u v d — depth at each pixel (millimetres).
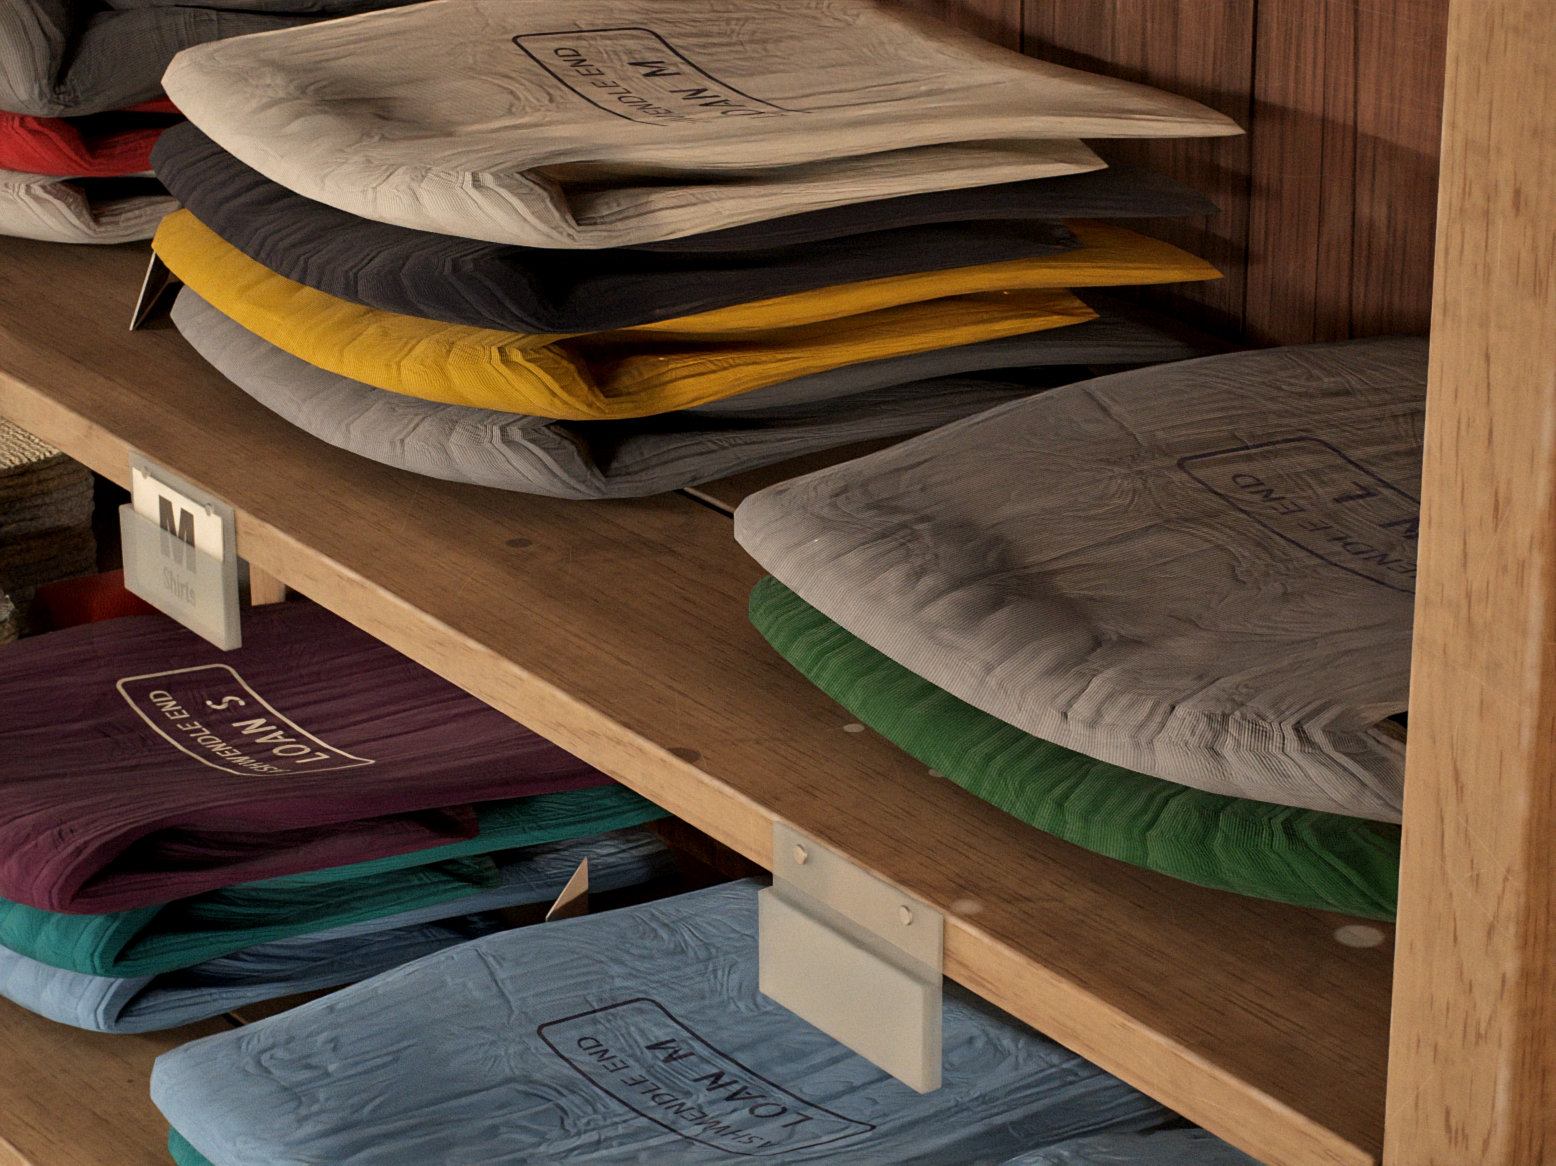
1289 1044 966
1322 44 1455
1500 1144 876
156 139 1621
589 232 1281
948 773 1094
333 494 1345
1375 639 1070
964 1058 1643
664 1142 1564
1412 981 887
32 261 1613
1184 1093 966
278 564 1316
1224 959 1010
